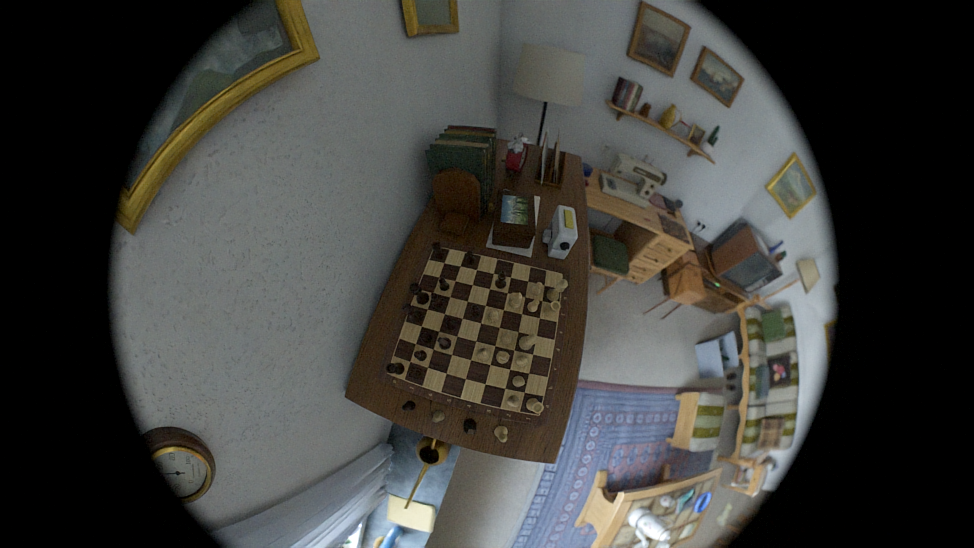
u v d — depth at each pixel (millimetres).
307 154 178
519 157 496
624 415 1189
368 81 201
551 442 306
